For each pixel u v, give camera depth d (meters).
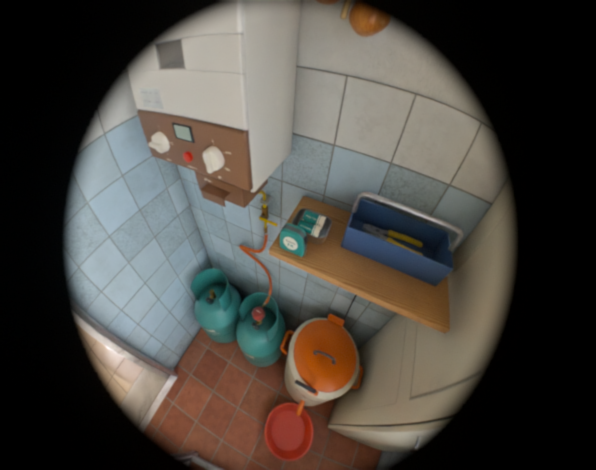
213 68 0.291
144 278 0.876
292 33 0.355
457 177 0.420
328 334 0.930
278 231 0.830
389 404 0.565
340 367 0.843
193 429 1.095
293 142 0.556
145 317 0.944
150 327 0.995
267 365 1.258
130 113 0.587
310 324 0.964
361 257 0.508
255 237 0.933
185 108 0.364
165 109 0.386
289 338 1.504
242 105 0.314
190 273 1.192
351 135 0.477
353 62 0.383
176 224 0.968
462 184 0.423
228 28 0.242
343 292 0.898
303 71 0.429
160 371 1.162
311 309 1.138
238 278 1.318
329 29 0.359
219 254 1.219
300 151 0.564
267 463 1.020
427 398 0.404
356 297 0.879
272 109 0.397
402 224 0.531
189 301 1.266
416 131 0.406
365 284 0.460
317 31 0.371
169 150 0.458
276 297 1.243
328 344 0.901
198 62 0.293
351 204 0.599
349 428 0.797
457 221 0.481
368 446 1.089
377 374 0.761
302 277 0.970
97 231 0.612
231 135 0.356
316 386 0.800
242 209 0.844
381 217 0.548
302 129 0.521
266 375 1.338
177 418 1.120
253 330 1.083
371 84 0.390
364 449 1.078
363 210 0.559
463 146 0.376
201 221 1.062
